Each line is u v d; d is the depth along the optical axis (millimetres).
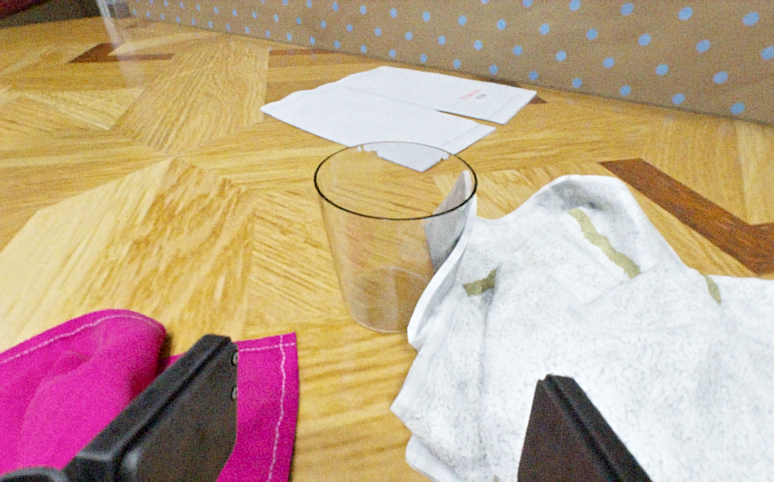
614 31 520
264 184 359
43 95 553
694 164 398
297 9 776
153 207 327
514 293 191
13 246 284
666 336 146
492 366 164
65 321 216
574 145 433
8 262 270
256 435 167
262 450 164
